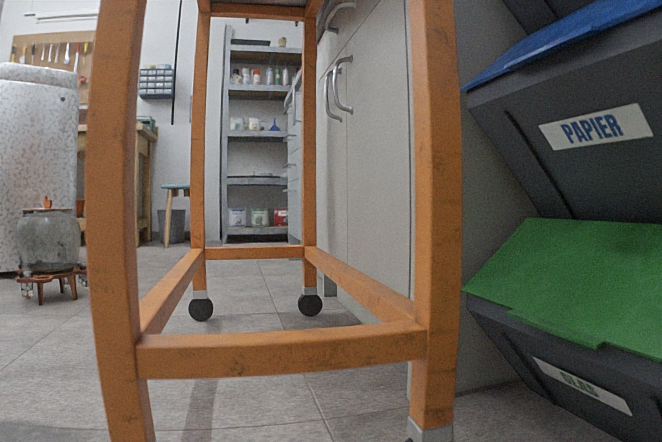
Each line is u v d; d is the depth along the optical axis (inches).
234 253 41.71
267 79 131.53
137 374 12.24
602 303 13.90
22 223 41.56
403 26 24.22
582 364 14.35
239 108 133.84
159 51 126.17
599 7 14.90
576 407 18.82
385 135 27.89
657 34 10.21
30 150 57.77
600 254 16.21
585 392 15.66
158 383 25.49
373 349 14.22
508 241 23.01
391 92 26.61
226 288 57.99
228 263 82.09
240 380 27.06
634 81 12.15
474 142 24.54
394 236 26.53
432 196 14.61
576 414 19.71
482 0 24.75
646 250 14.14
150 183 123.97
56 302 44.24
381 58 28.22
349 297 46.07
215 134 128.20
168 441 18.53
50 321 36.56
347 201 37.61
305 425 21.21
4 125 53.88
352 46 35.19
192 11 128.60
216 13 40.88
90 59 119.07
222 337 13.69
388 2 26.46
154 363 12.35
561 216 22.08
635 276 13.59
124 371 12.02
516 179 25.44
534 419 20.18
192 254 35.86
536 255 19.85
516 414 21.04
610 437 16.89
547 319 15.53
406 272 24.64
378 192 29.42
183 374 12.59
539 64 16.24
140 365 12.23
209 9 39.83
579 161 17.71
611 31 12.11
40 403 20.11
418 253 15.62
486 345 25.08
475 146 24.56
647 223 16.22
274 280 64.81
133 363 12.10
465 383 24.74
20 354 26.99
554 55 15.25
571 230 19.29
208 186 127.93
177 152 128.79
